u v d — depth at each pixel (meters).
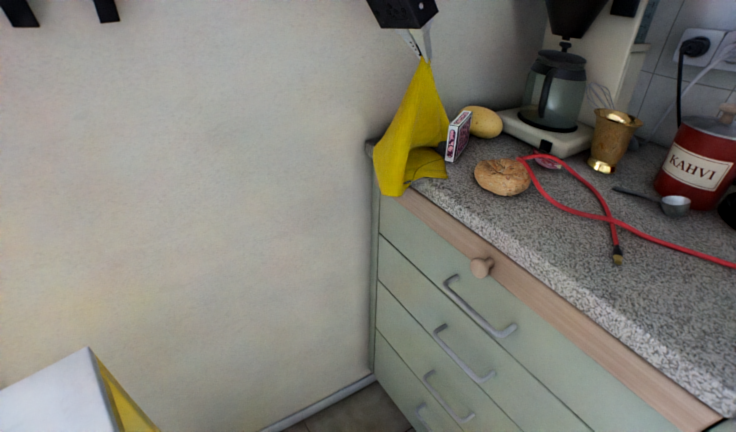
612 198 0.533
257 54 0.498
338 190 0.715
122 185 0.477
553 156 0.602
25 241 0.431
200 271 0.626
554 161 0.636
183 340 0.677
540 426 0.518
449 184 0.553
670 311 0.340
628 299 0.357
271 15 0.479
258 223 0.648
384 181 0.572
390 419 1.100
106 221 0.486
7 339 0.477
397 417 1.106
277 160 0.607
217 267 0.643
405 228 0.695
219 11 0.438
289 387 0.964
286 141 0.599
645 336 0.318
